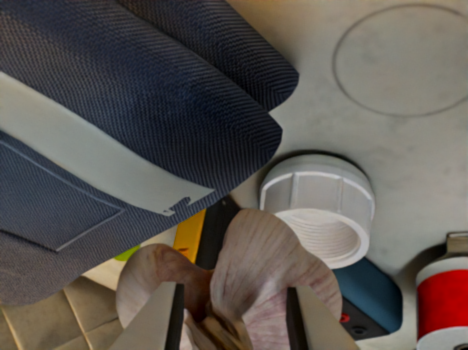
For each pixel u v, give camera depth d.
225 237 0.169
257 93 0.281
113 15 0.231
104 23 0.228
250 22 0.290
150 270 0.167
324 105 0.322
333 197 0.329
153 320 0.134
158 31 0.244
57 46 0.225
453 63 0.289
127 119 0.250
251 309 0.160
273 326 0.159
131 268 0.171
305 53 0.298
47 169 0.283
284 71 0.285
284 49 0.299
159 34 0.241
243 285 0.160
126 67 0.233
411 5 0.269
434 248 0.403
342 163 0.341
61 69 0.233
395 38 0.284
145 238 0.330
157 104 0.243
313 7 0.278
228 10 0.266
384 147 0.339
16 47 0.227
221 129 0.252
